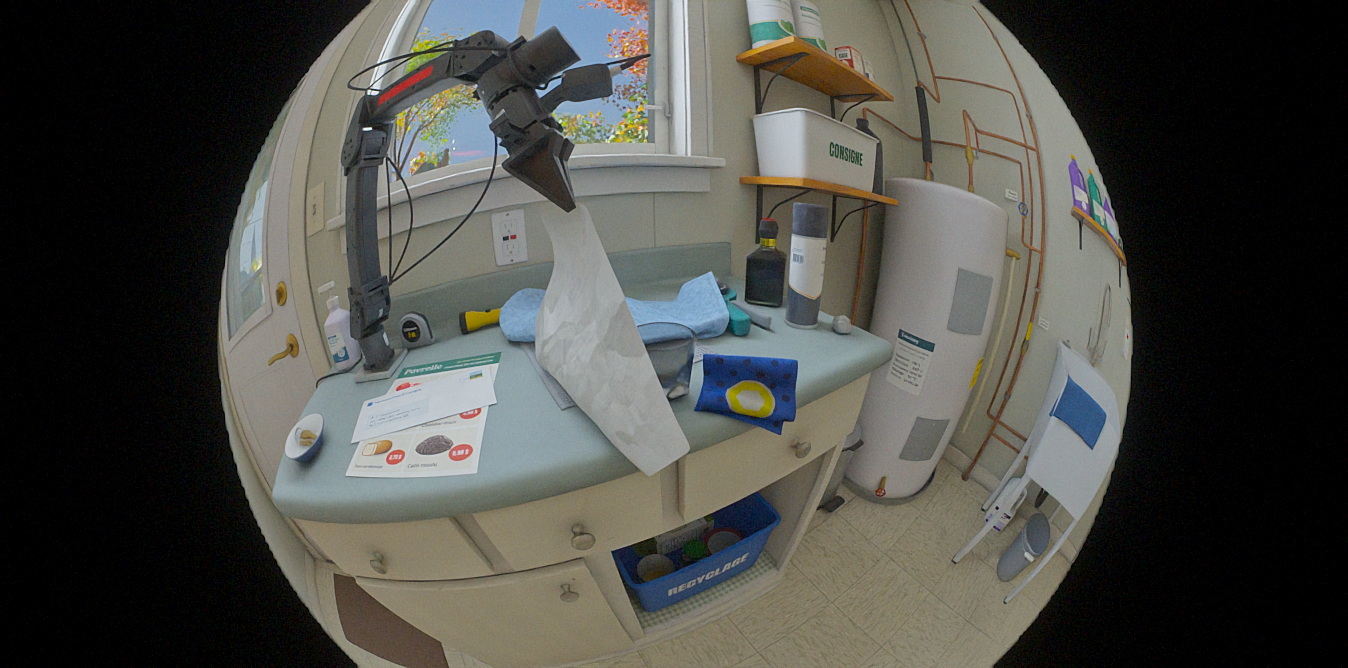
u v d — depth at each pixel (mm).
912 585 690
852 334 513
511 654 411
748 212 836
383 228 437
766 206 855
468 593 289
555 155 268
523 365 431
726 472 402
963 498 972
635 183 664
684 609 726
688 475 369
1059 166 303
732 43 605
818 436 486
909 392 943
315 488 148
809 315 523
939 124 883
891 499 1065
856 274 1161
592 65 228
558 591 361
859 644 546
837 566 879
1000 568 486
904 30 690
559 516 305
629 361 237
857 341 488
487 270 602
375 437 257
